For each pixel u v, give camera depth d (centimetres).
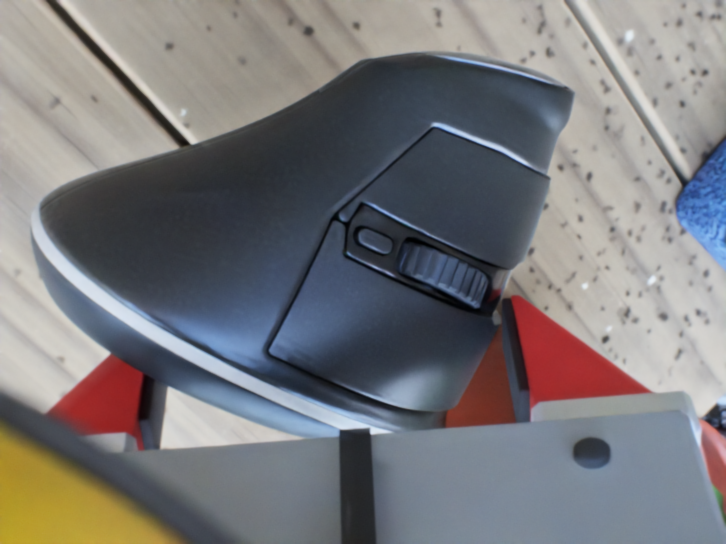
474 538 22.1
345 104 28.2
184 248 26.7
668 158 43.3
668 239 43.9
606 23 39.4
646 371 46.0
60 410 27.4
